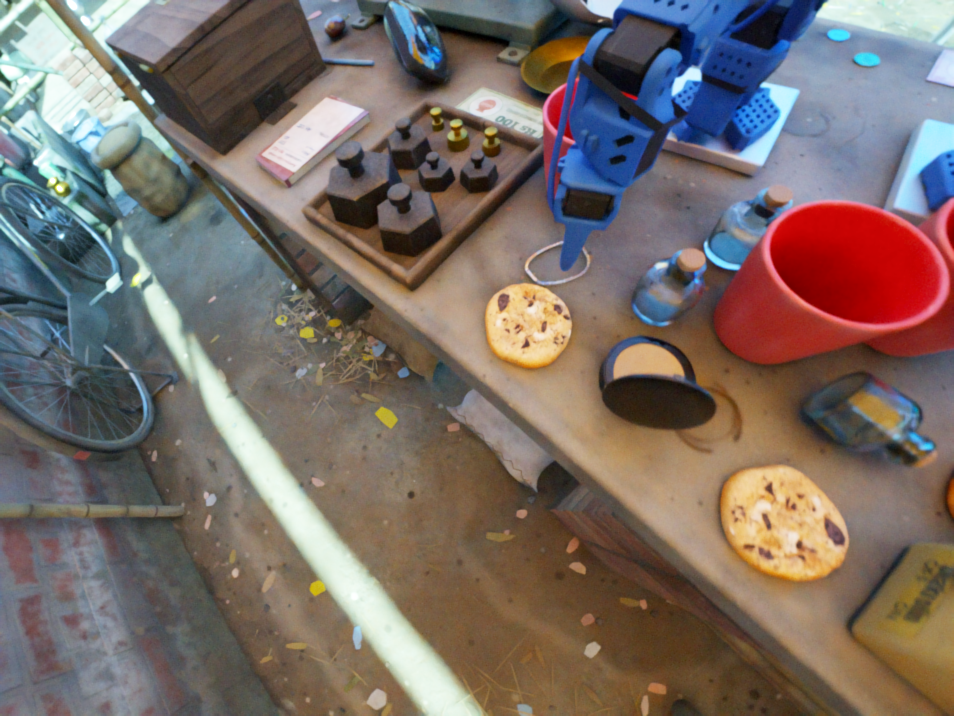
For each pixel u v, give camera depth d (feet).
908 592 0.586
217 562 4.074
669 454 0.879
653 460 0.886
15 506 2.640
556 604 3.041
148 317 5.862
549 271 1.137
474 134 1.392
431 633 3.248
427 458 3.806
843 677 0.631
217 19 1.443
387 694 3.164
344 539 3.770
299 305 4.940
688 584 1.346
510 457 3.354
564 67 1.416
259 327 5.023
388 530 3.678
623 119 0.635
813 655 0.659
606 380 0.934
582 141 0.717
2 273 5.267
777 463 0.796
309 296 4.933
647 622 2.790
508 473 3.533
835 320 0.594
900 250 0.625
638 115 0.596
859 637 0.616
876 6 3.948
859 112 0.997
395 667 3.228
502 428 3.257
